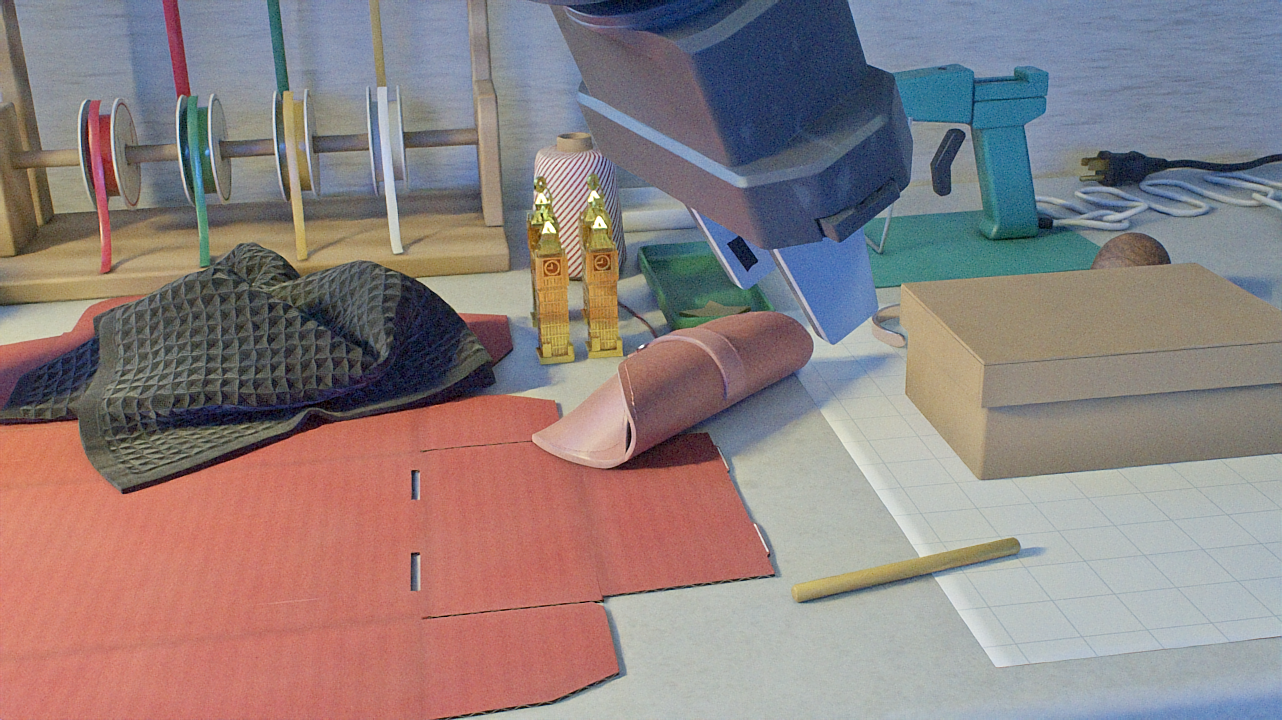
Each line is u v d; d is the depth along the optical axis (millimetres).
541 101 1104
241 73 1061
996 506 598
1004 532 576
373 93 1082
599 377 745
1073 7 1144
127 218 1006
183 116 920
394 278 718
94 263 904
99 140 895
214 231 969
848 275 418
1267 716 481
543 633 509
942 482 620
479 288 890
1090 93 1174
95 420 666
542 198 801
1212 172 1110
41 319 851
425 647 502
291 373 680
